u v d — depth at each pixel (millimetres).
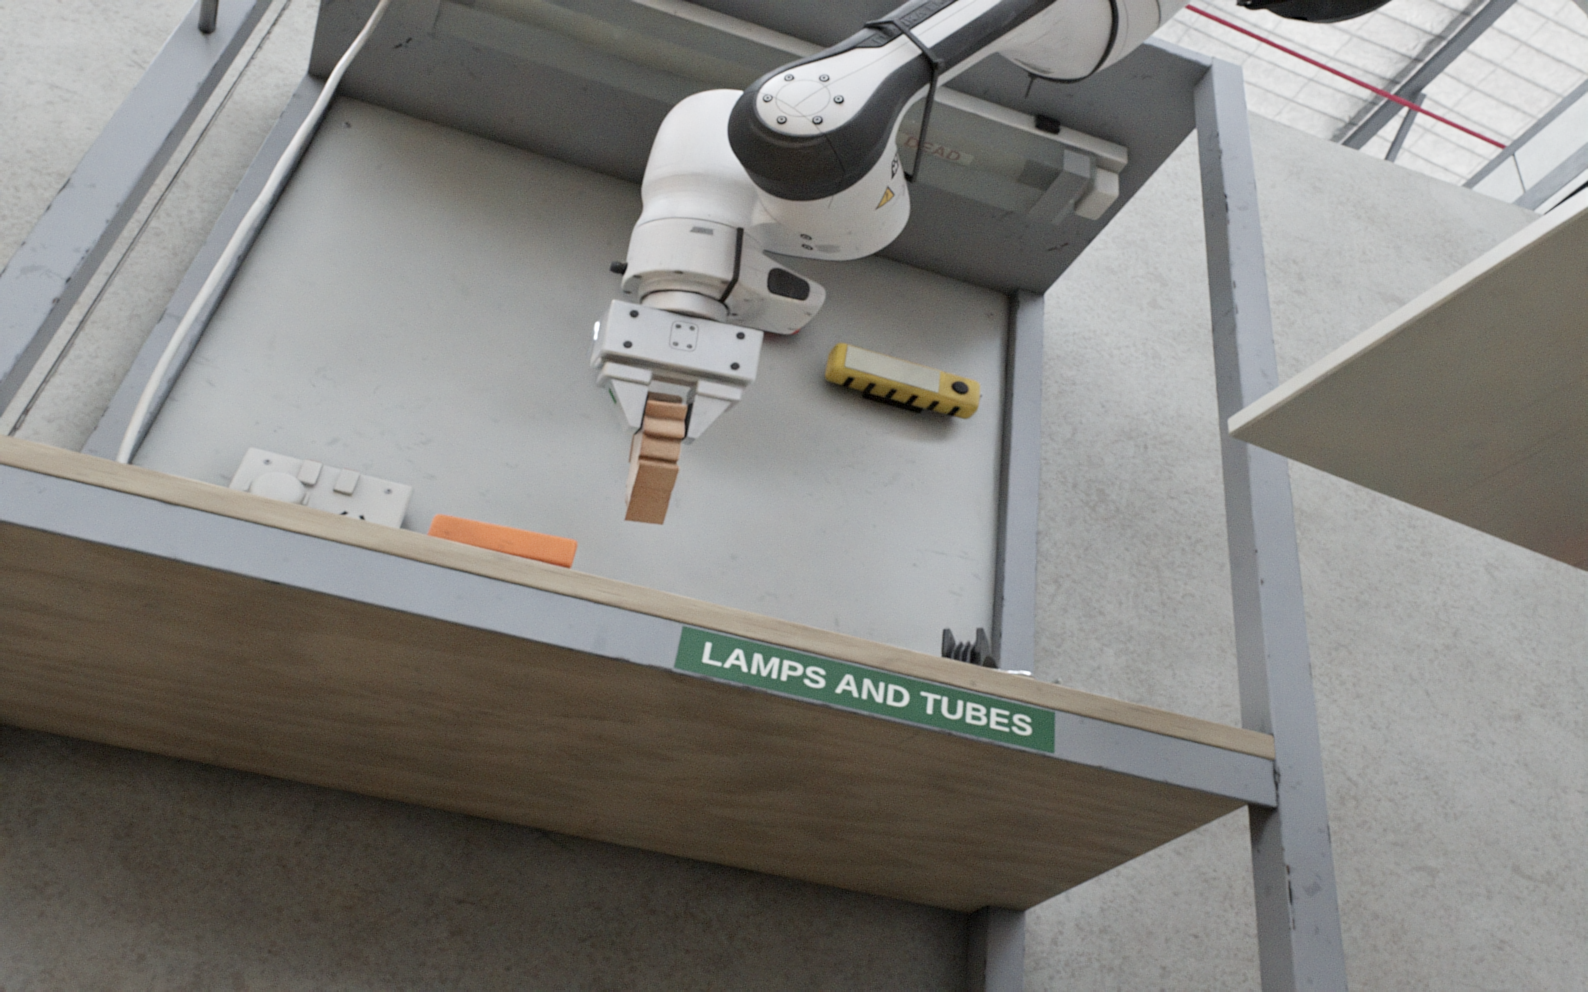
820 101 939
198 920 947
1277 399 624
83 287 784
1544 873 1356
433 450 1191
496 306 1304
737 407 1329
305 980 947
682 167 1037
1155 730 821
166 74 863
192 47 882
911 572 1283
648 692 835
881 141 953
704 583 1203
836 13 1266
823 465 1322
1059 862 1009
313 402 1180
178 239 1262
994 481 1382
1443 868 1319
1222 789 814
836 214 1003
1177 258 1734
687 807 983
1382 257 1885
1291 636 899
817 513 1287
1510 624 1546
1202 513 1489
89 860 946
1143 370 1591
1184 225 1779
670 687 827
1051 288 1622
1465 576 1568
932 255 1509
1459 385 601
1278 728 851
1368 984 1219
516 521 1177
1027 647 1256
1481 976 1262
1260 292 1101
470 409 1228
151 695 903
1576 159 2558
